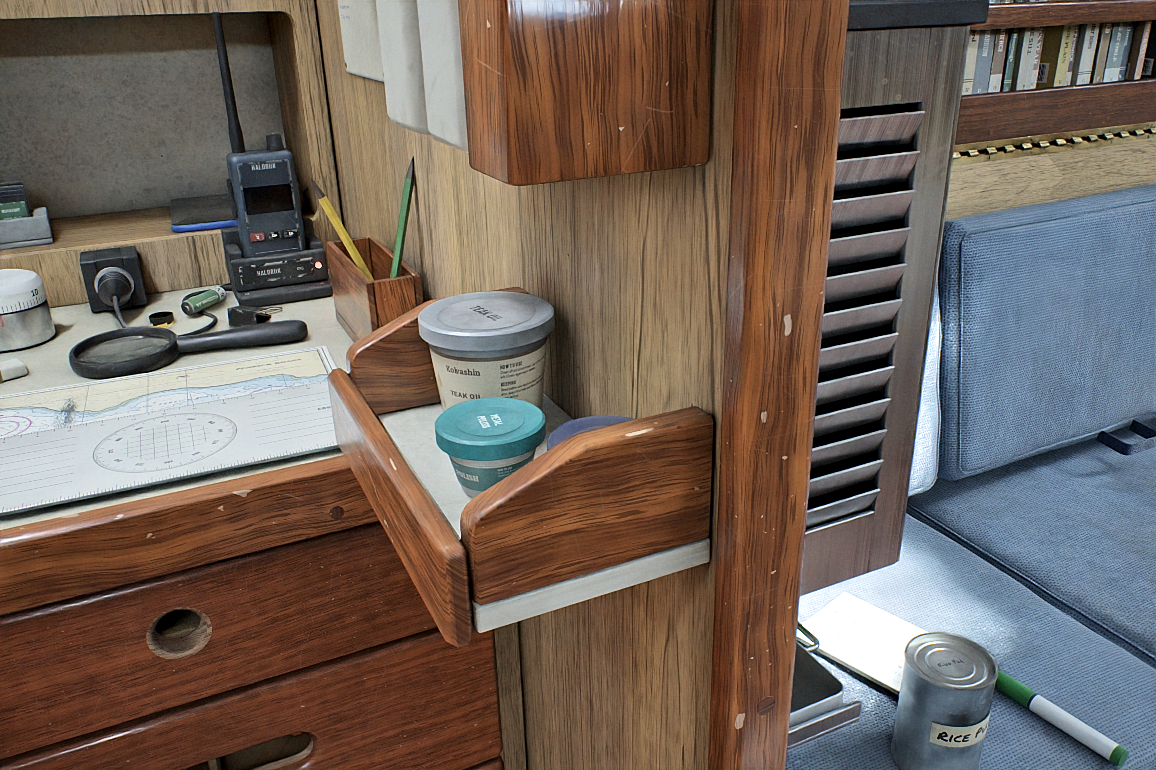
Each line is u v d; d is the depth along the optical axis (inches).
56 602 20.78
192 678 22.70
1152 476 51.57
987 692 30.62
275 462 23.68
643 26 12.53
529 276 21.44
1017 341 46.58
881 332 24.51
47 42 38.81
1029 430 48.33
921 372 23.51
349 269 29.82
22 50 38.53
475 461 16.71
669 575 17.80
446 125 15.36
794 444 14.31
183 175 42.82
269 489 21.32
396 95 17.76
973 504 49.49
